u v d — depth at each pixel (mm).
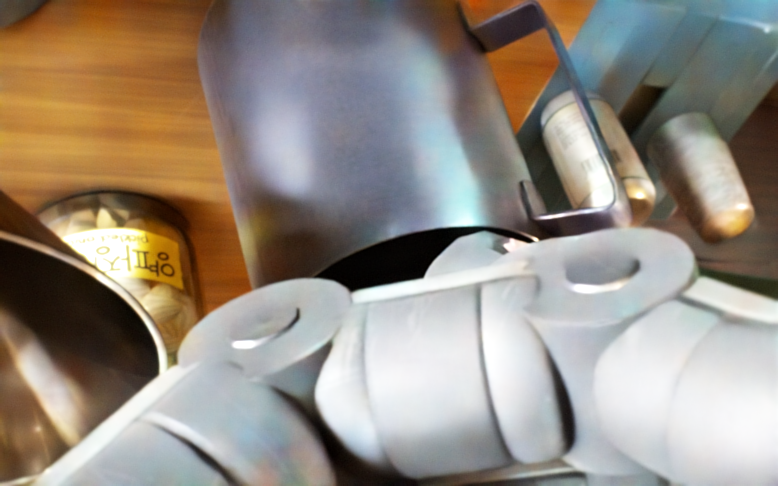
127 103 358
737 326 87
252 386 104
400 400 104
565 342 98
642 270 102
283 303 117
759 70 824
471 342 102
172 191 406
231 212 427
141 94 357
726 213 800
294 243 253
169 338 389
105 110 358
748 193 1451
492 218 249
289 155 265
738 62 808
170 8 327
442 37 289
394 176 250
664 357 90
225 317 120
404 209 244
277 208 262
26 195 385
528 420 101
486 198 252
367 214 245
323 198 252
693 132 840
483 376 101
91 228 379
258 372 105
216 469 96
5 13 303
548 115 786
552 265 109
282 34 286
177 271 381
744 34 779
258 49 290
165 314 379
